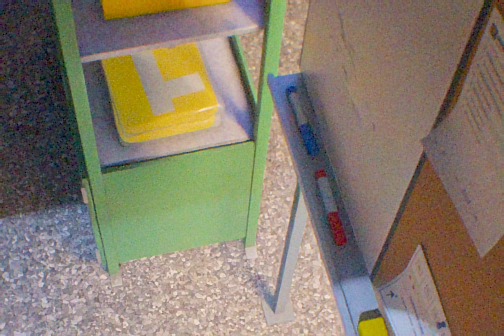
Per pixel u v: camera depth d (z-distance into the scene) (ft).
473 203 2.896
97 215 6.969
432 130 3.211
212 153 6.525
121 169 6.474
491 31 2.539
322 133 4.725
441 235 3.305
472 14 2.653
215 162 6.650
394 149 3.642
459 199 2.952
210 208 7.293
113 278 7.985
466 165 2.906
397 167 3.651
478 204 2.872
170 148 6.542
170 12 5.486
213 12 5.482
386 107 3.629
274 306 7.733
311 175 4.673
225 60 6.868
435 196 3.285
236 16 5.467
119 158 6.513
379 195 3.970
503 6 2.438
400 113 3.480
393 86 3.493
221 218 7.496
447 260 3.295
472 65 2.716
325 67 4.400
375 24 3.541
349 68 4.014
